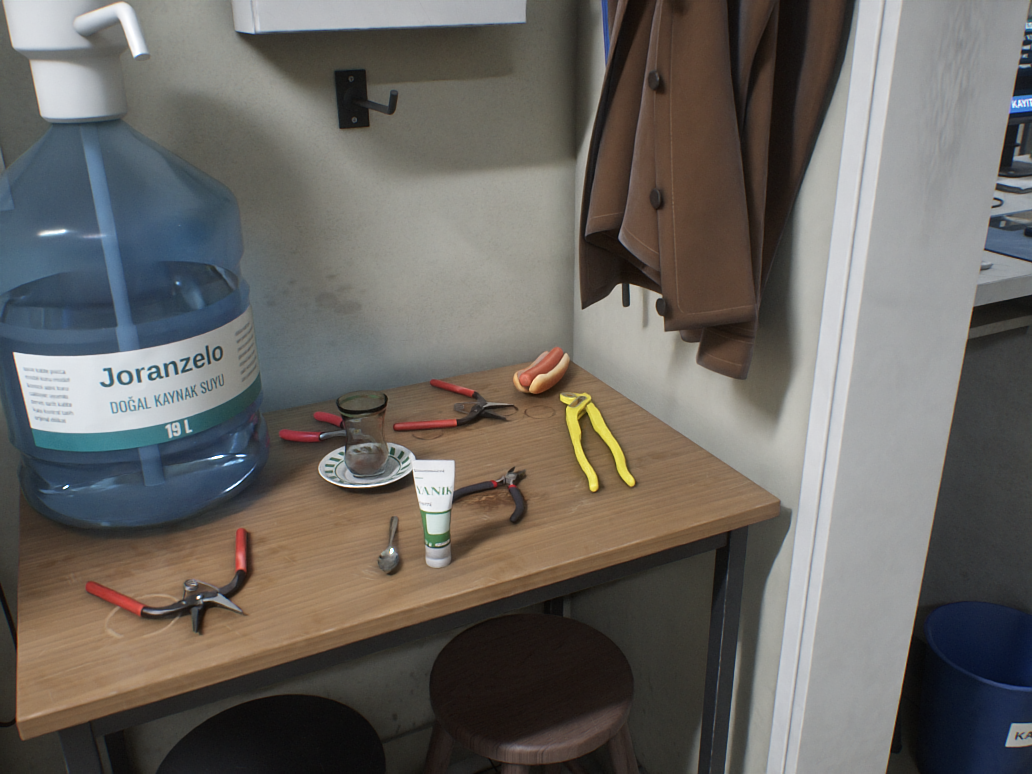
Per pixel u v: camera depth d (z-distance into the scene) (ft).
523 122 4.258
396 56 3.909
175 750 3.632
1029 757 4.908
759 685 3.860
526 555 3.068
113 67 2.941
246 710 3.830
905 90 2.724
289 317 4.104
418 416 4.083
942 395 3.286
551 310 4.676
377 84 3.915
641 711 4.868
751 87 2.861
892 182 2.829
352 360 4.305
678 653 4.412
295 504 3.399
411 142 4.065
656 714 4.724
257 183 3.846
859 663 3.641
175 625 2.759
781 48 2.976
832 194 2.994
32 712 2.433
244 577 2.946
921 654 6.005
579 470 3.602
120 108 2.989
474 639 4.226
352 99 3.839
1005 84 2.889
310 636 2.708
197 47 3.574
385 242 4.174
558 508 3.342
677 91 2.766
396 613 2.809
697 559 4.112
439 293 4.377
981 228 3.071
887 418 3.202
